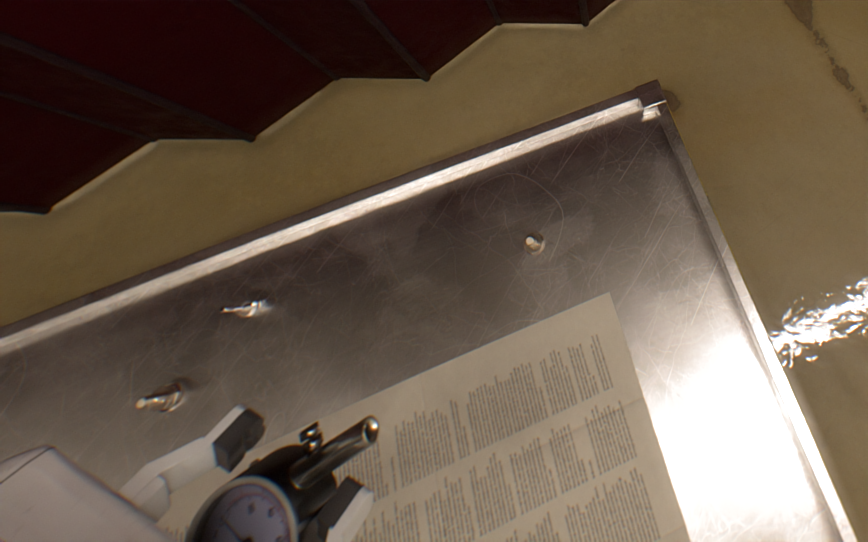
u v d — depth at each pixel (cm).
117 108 119.0
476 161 54.0
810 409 115.6
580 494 43.2
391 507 43.1
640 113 57.0
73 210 136.3
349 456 27.3
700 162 139.0
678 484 43.4
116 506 24.8
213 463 28.2
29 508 24.3
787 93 147.0
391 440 44.9
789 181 136.6
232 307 46.9
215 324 48.9
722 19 157.3
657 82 56.4
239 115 133.1
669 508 42.8
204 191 137.6
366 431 28.2
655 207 52.7
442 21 135.9
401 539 42.3
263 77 130.2
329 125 144.7
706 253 50.8
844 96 146.4
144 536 24.2
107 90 108.7
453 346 47.8
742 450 44.3
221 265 51.0
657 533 42.1
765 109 145.1
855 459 112.0
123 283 48.7
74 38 94.6
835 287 125.8
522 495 43.2
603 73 150.3
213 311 49.3
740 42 154.0
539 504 43.0
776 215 133.0
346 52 133.5
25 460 25.6
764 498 43.0
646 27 156.5
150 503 25.8
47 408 46.6
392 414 45.7
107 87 107.1
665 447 44.4
